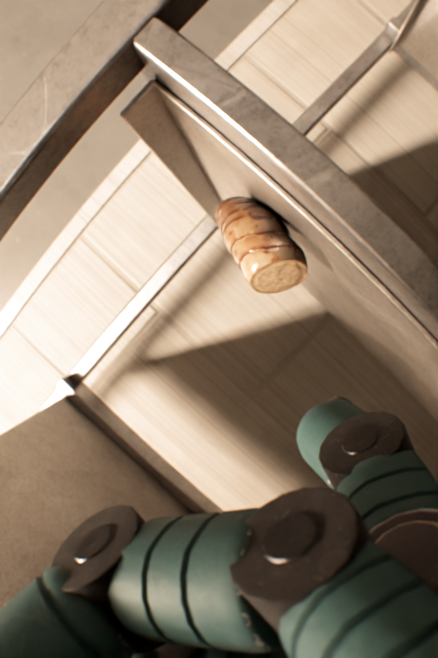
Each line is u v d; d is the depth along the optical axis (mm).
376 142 681
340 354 735
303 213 179
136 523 96
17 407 794
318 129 686
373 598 52
